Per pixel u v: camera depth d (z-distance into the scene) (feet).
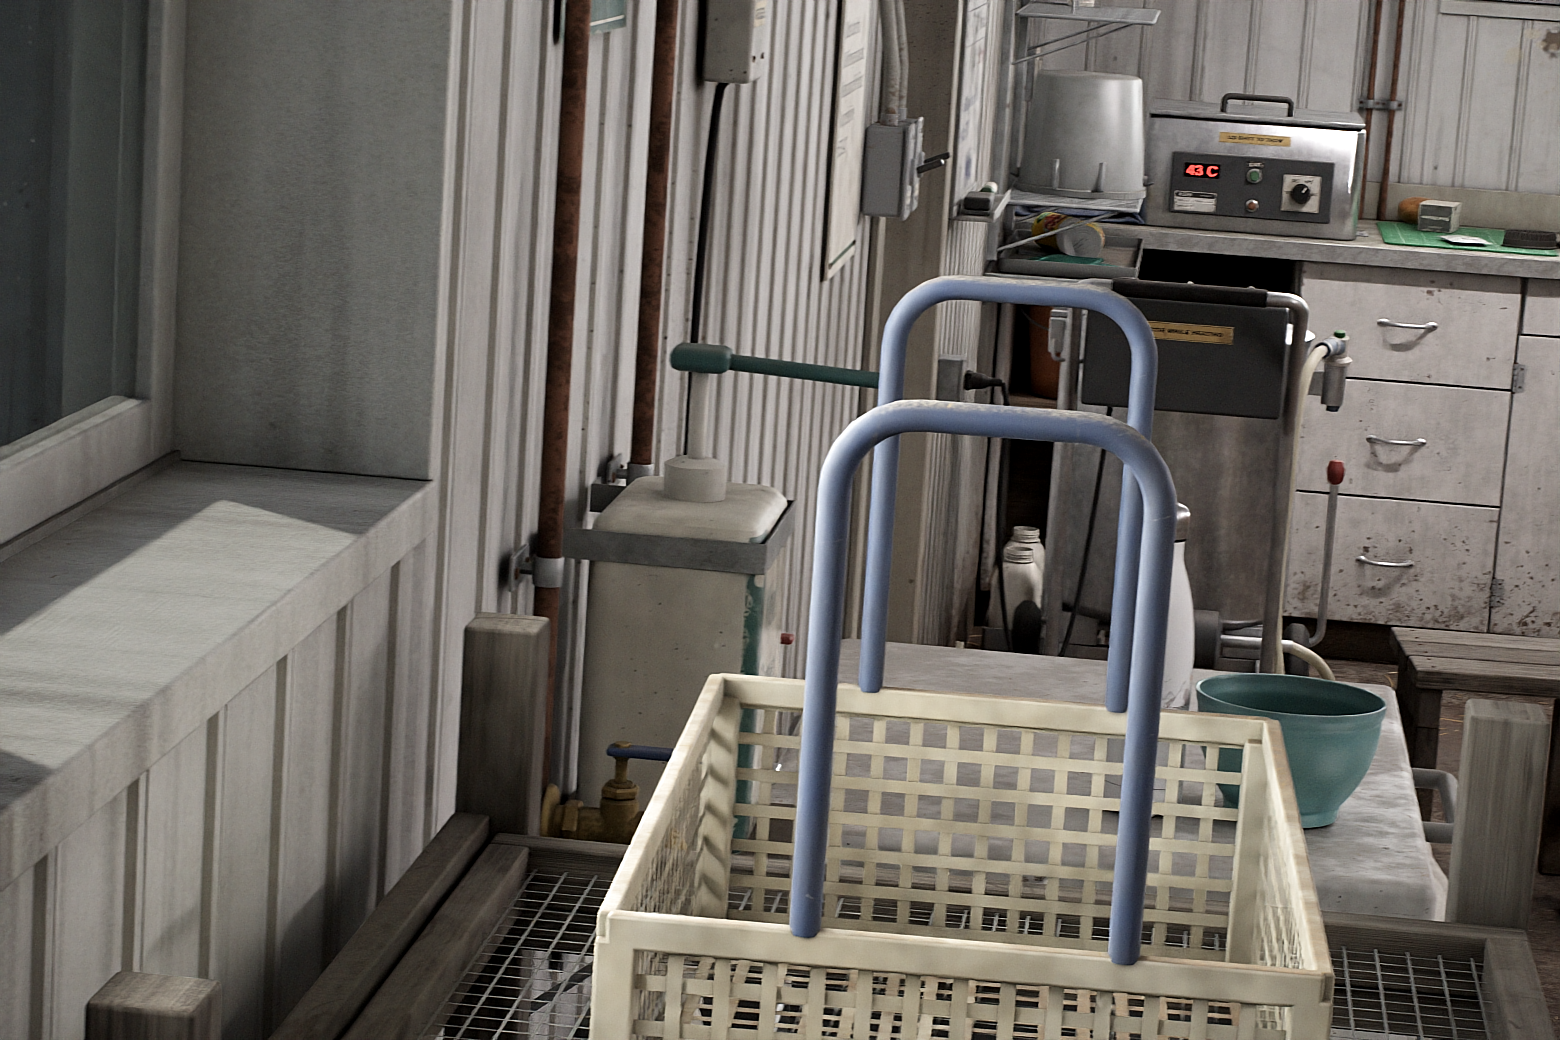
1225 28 27.513
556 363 7.450
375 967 5.549
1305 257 25.576
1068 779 10.684
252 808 5.601
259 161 6.532
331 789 6.120
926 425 4.464
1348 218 25.754
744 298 11.126
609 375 8.730
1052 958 4.569
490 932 6.016
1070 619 21.222
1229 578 21.987
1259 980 4.551
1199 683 10.421
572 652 8.491
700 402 8.072
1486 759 6.194
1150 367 5.810
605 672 7.931
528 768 6.399
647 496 8.090
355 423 6.593
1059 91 24.126
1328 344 21.934
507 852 6.282
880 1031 5.533
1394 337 25.685
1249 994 4.556
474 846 6.286
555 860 6.330
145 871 4.966
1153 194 25.883
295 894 5.936
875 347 15.671
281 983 5.831
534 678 6.371
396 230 6.524
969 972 4.581
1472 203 27.443
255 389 6.604
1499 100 27.364
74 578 5.586
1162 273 27.825
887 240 19.326
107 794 4.693
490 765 6.404
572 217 7.400
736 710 5.942
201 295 6.587
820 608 4.512
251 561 5.797
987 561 26.361
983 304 23.809
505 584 7.585
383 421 6.586
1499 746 6.188
